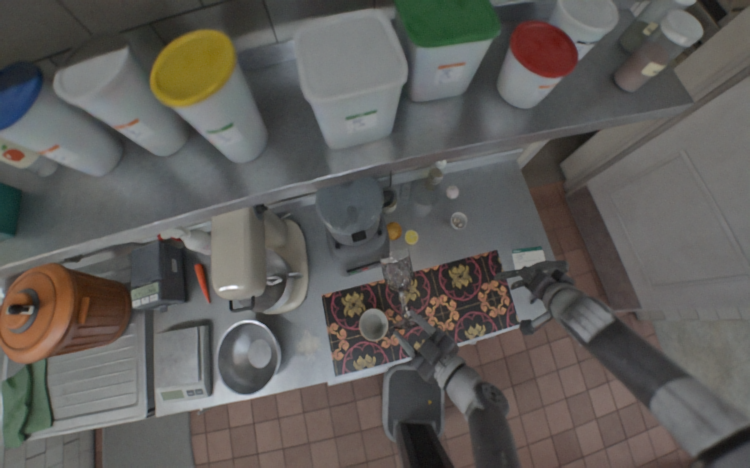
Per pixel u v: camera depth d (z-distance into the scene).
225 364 0.816
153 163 0.405
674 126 1.144
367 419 1.613
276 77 0.444
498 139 0.401
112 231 0.376
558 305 0.409
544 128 0.405
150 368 0.899
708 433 0.201
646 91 0.425
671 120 1.177
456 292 0.920
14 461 1.161
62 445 1.397
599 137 1.644
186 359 0.821
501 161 1.050
